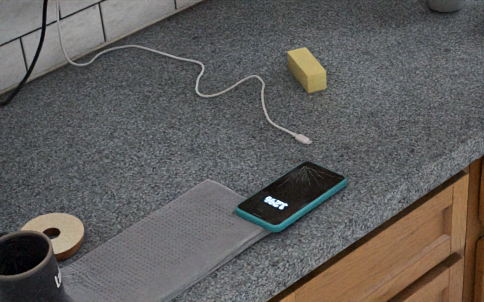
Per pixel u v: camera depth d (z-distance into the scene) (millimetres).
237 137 1689
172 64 1871
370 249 1606
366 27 1935
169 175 1621
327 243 1503
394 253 1670
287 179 1572
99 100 1794
